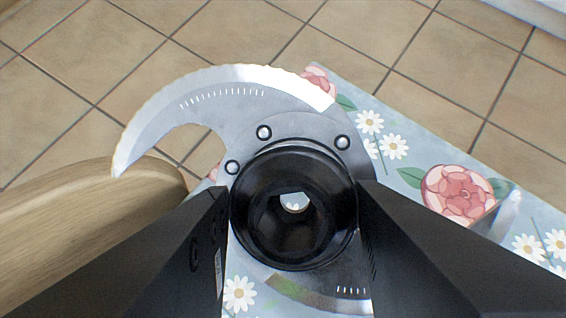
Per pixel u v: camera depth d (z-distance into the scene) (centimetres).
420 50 138.2
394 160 33.2
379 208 10.9
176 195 32.8
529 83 134.1
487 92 131.6
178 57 131.8
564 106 130.6
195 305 9.4
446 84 132.2
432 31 142.4
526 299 5.5
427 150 33.8
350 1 147.1
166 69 129.4
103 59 130.0
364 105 35.5
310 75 36.7
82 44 132.3
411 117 125.8
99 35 134.3
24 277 29.6
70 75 126.6
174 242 8.5
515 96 131.4
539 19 143.0
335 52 136.0
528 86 133.5
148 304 6.4
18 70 126.5
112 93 124.4
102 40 133.4
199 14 140.6
